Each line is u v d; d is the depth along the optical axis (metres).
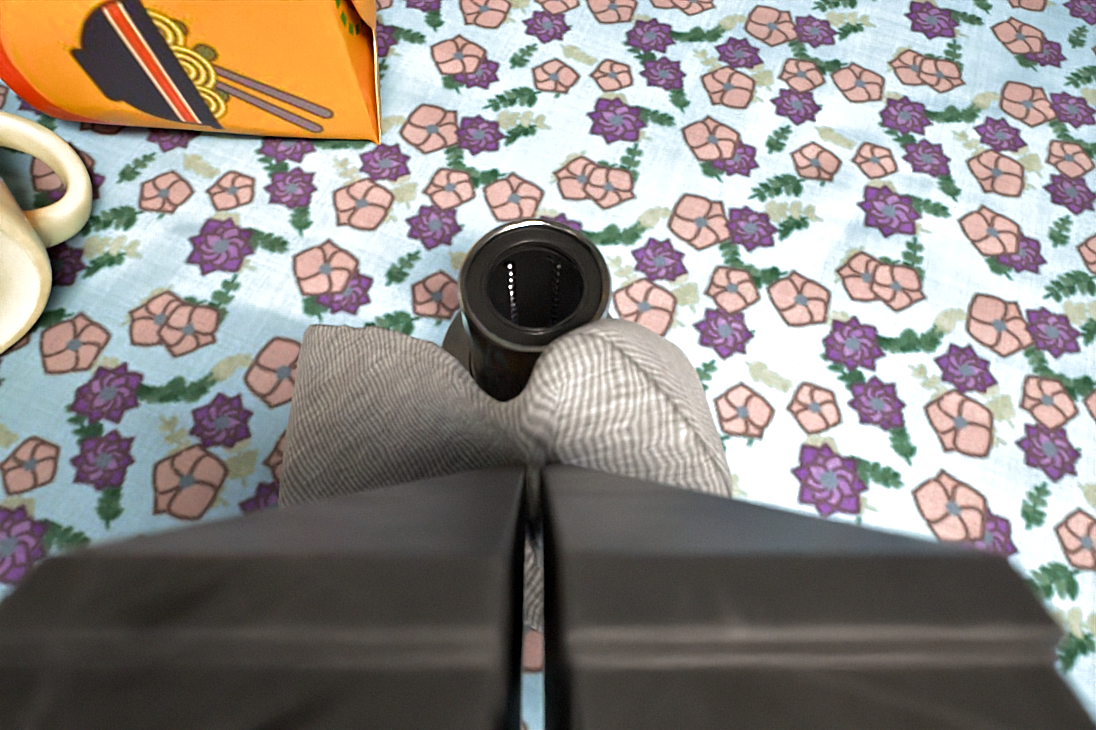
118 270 0.224
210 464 0.199
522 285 0.187
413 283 0.226
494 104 0.259
